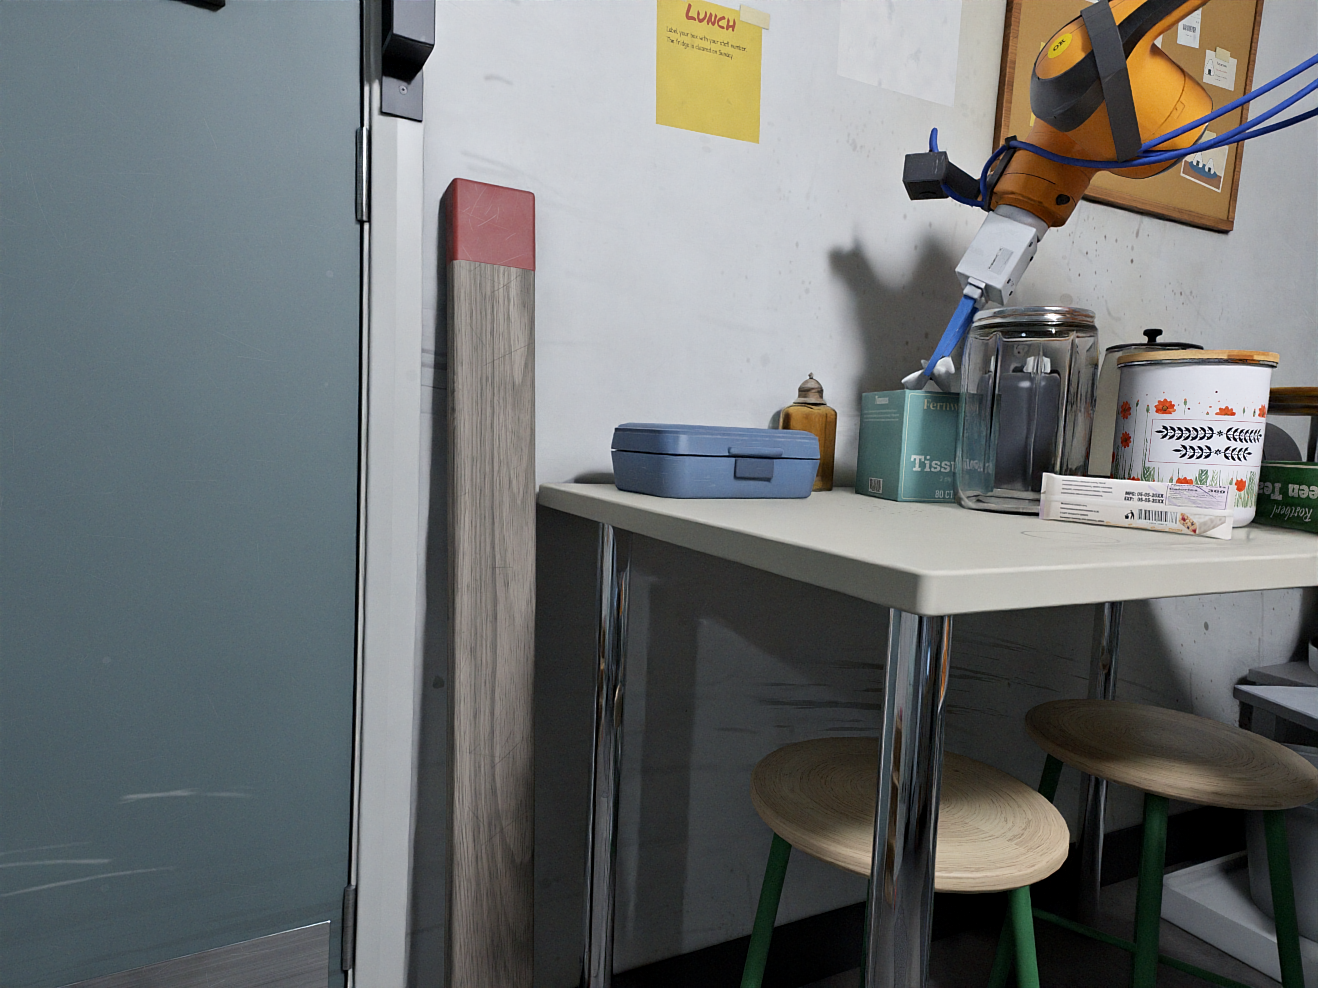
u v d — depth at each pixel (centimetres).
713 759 112.5
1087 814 138.4
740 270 107.0
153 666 80.6
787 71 107.4
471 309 86.1
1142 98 78.4
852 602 121.6
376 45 83.3
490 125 90.3
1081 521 75.3
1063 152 89.0
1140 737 106.3
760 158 106.7
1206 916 140.6
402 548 88.8
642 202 99.6
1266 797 91.4
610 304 98.9
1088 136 82.2
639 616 104.9
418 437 88.5
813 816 79.0
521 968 88.3
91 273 75.4
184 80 77.3
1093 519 74.3
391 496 87.8
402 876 92.4
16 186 72.5
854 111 113.0
